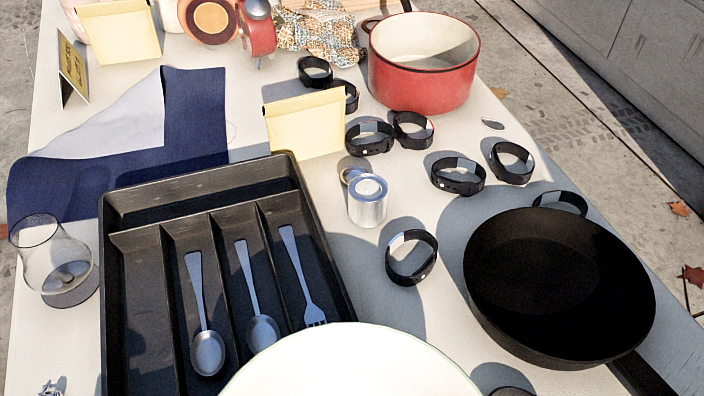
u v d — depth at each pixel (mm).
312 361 488
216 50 991
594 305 613
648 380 512
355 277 644
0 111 2036
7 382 554
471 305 596
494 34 2449
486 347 582
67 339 586
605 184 1786
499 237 669
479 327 599
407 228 698
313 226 657
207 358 564
